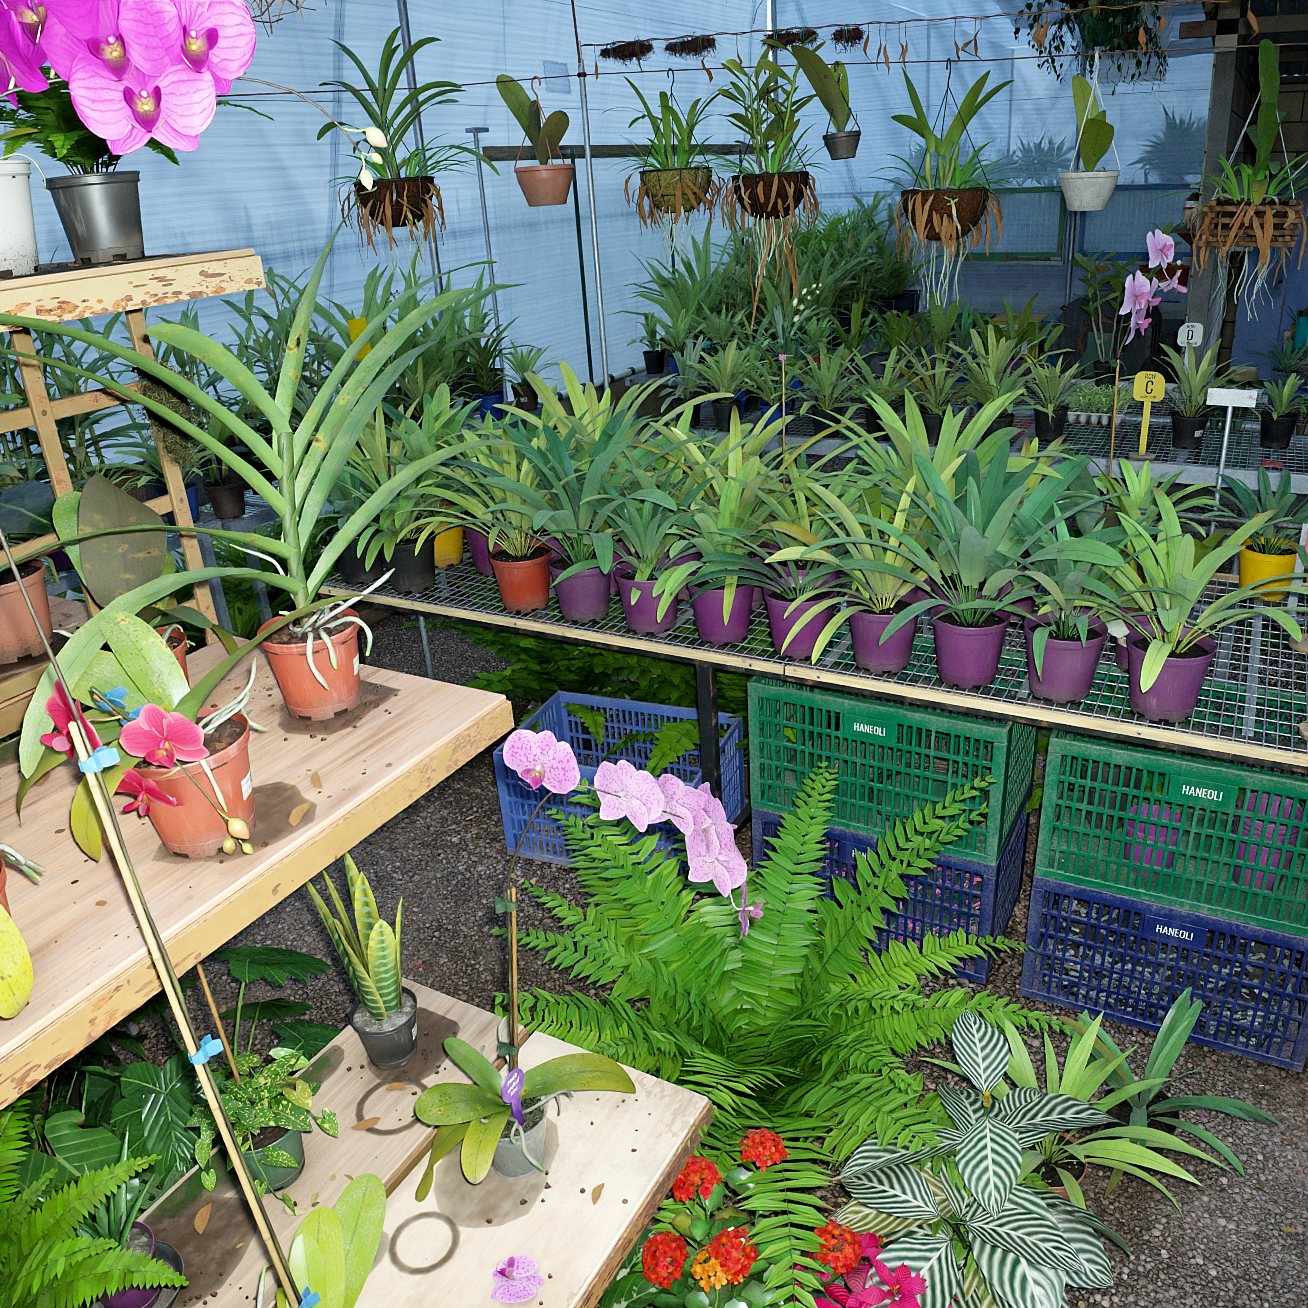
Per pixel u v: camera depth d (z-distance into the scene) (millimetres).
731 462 2562
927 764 2667
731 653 2374
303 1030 1877
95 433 3875
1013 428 2644
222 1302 1205
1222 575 2606
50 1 604
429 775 1223
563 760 1146
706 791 1181
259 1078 1353
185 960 951
